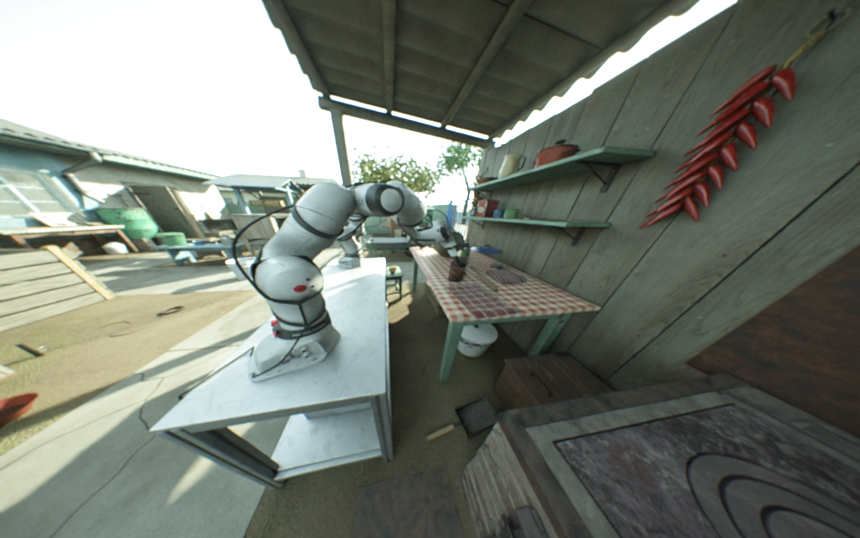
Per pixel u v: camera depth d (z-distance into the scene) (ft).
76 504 1.803
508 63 2.785
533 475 0.883
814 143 1.178
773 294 1.325
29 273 4.524
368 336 1.787
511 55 2.688
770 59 1.302
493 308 2.261
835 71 1.116
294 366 1.399
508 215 3.513
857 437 1.072
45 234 8.556
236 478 2.002
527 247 3.701
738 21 1.413
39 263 4.658
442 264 4.248
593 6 1.977
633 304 2.101
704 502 0.811
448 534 1.684
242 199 13.333
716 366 1.566
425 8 2.149
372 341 1.719
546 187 3.190
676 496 0.826
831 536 0.730
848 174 1.113
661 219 1.858
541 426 1.091
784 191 1.274
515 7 1.930
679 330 1.770
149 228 12.162
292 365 1.407
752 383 1.411
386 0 2.029
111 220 11.008
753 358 1.403
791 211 1.254
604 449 0.988
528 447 0.987
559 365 2.589
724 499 0.823
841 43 1.098
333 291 2.770
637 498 0.818
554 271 3.105
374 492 1.926
